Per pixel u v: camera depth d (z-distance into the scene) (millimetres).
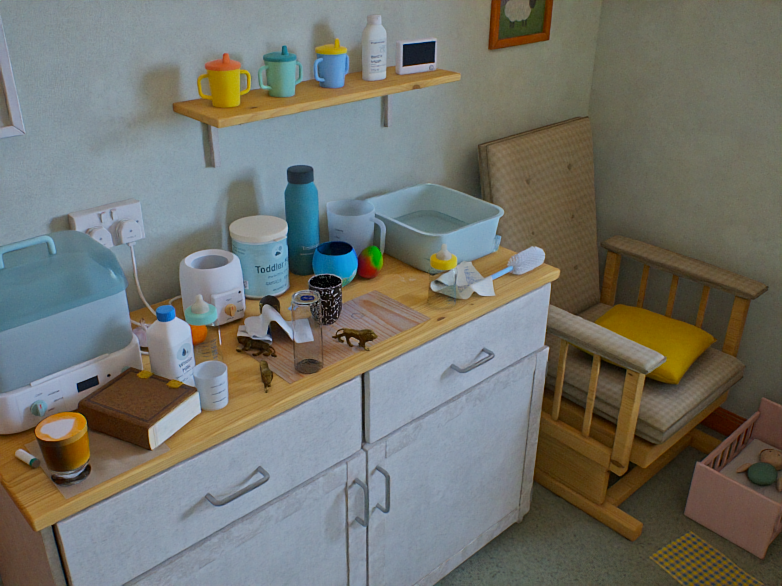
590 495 2345
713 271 2449
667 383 2260
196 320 1465
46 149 1500
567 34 2519
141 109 1605
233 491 1412
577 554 2222
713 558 2212
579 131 2512
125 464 1257
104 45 1508
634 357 1995
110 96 1551
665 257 2547
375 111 2057
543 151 2396
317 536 1632
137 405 1313
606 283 2774
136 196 1665
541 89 2525
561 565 2185
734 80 2343
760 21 2237
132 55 1553
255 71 1762
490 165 2279
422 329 1663
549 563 2191
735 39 2304
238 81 1604
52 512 1162
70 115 1509
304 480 1540
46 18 1419
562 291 2568
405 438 1724
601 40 2632
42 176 1513
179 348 1393
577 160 2532
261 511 1478
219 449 1352
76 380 1360
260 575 1547
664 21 2449
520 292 1853
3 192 1473
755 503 2167
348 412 1561
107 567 1270
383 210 2096
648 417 2148
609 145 2734
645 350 2020
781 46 2216
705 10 2343
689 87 2454
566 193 2500
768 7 2210
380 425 1650
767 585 2127
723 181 2465
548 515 2363
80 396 1376
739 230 2476
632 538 2259
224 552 1445
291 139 1898
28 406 1312
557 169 2452
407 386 1669
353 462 1623
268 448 1436
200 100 1667
